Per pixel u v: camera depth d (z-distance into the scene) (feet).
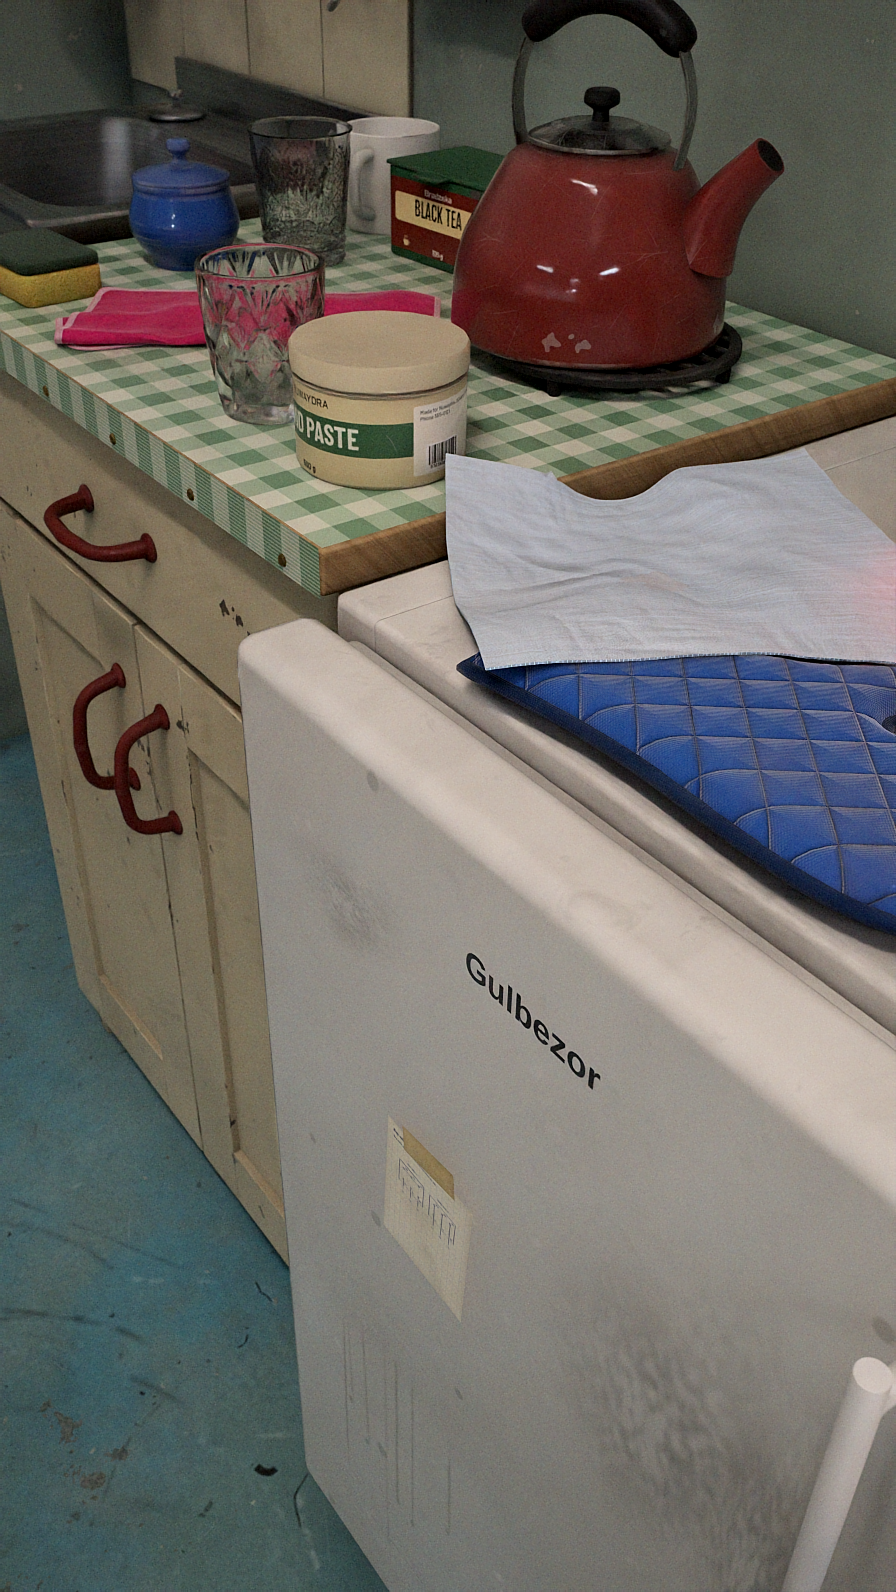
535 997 1.914
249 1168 4.275
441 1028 2.189
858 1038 1.603
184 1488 3.957
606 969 1.745
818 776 1.843
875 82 3.072
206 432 2.838
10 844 6.309
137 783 3.816
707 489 2.611
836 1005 1.702
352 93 4.571
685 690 2.012
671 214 2.906
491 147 4.151
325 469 2.624
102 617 3.606
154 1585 3.745
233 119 5.157
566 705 2.024
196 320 3.358
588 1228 2.020
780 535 2.456
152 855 3.952
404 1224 2.575
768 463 2.728
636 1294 1.971
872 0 3.012
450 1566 3.096
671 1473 2.074
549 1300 2.210
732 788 1.830
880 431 3.067
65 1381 4.214
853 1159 1.490
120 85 5.798
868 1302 1.545
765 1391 1.783
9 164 5.054
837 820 1.765
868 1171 1.477
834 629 2.181
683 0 3.411
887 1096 1.533
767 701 1.991
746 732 1.926
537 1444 2.452
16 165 5.069
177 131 4.991
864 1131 1.497
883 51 3.032
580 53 3.740
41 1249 4.588
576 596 2.248
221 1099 4.227
